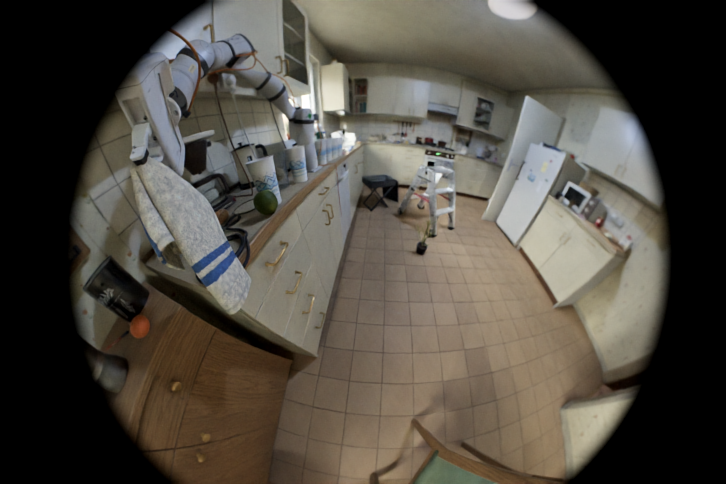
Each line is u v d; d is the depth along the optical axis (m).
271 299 0.412
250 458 0.223
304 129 0.560
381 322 1.048
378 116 2.339
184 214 0.114
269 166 0.349
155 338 0.131
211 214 0.174
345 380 0.761
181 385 0.142
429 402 0.645
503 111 1.582
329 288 1.057
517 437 0.337
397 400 0.671
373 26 0.649
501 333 0.904
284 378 0.650
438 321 1.037
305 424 0.542
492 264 1.453
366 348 0.912
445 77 1.587
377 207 2.288
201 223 0.145
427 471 0.198
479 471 0.101
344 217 1.404
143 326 0.120
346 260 1.486
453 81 1.609
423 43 0.873
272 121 0.827
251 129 0.667
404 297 1.197
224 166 0.570
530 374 0.617
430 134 2.479
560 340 0.715
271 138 0.885
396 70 1.639
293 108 0.499
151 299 0.188
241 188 0.604
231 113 0.475
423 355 0.866
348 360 0.852
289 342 0.526
